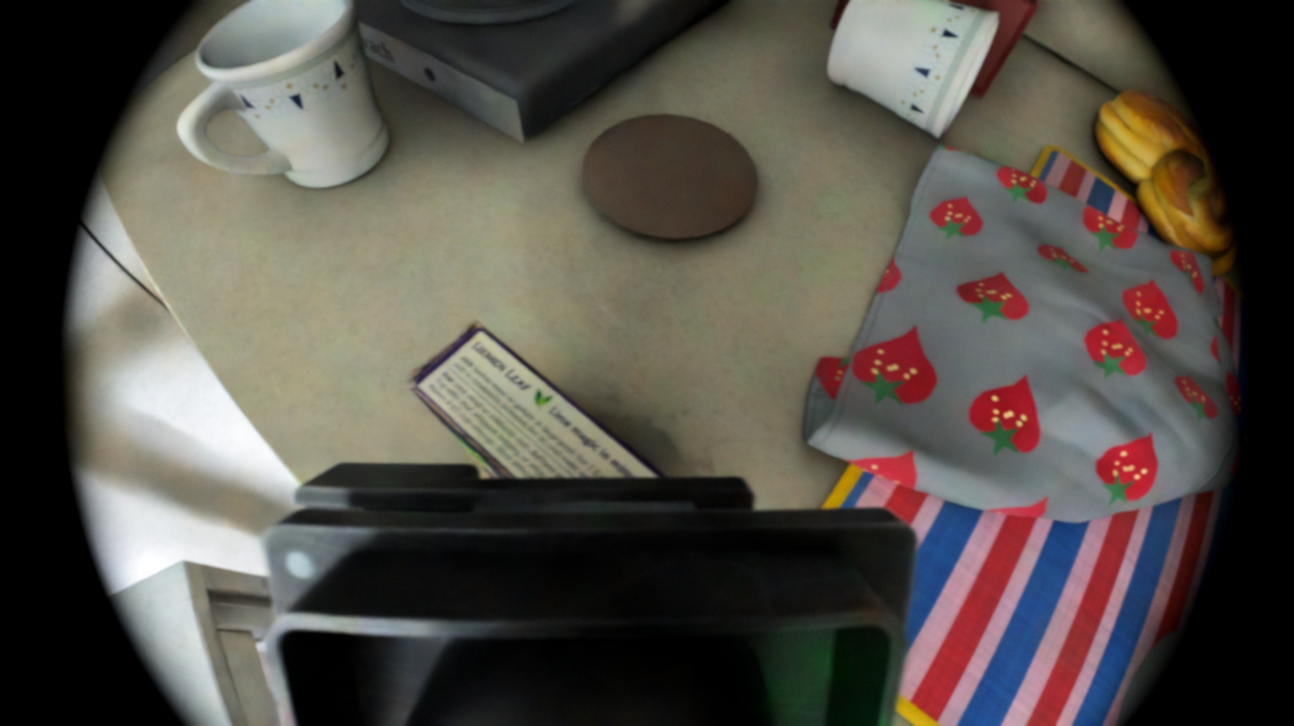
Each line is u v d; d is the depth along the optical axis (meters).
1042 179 0.304
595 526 0.079
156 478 0.533
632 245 0.259
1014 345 0.216
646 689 0.054
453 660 0.066
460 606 0.063
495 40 0.265
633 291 0.247
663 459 0.210
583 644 0.061
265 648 0.059
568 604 0.065
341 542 0.076
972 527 0.202
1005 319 0.222
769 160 0.294
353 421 0.208
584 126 0.297
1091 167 0.321
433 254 0.249
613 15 0.282
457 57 0.259
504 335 0.231
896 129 0.317
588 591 0.068
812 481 0.210
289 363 0.218
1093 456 0.197
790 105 0.319
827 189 0.287
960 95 0.318
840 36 0.287
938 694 0.173
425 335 0.229
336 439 0.204
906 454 0.197
